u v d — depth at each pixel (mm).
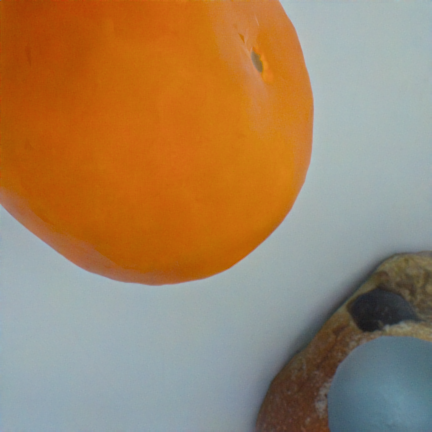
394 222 249
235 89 127
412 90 236
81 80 121
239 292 221
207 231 128
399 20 225
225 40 128
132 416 213
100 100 121
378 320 228
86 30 122
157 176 122
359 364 100
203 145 123
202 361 221
